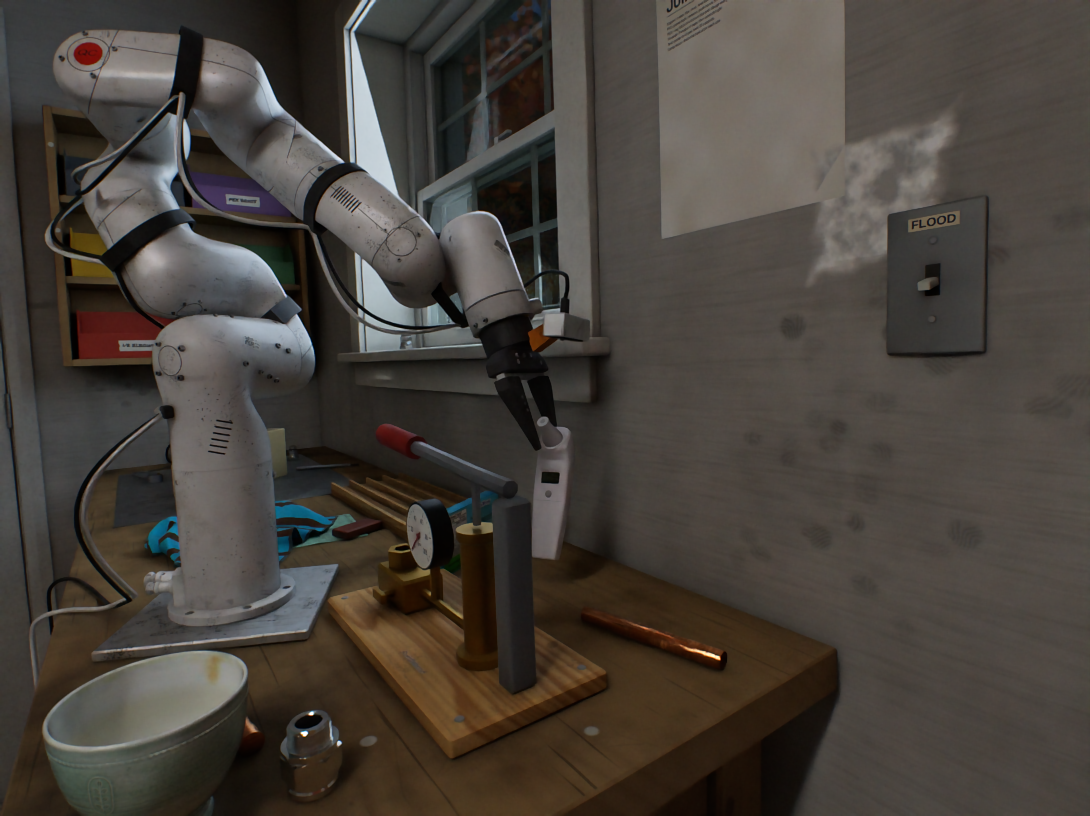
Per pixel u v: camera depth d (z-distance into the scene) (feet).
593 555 2.612
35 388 5.081
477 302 2.157
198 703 1.265
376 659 1.673
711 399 2.102
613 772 1.252
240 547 2.002
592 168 2.495
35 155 5.011
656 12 2.173
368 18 4.695
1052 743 1.356
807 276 1.775
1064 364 1.295
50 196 4.708
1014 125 1.336
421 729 1.418
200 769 1.044
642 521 2.434
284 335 2.208
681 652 1.700
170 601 2.065
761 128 1.862
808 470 1.816
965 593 1.486
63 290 4.784
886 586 1.646
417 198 5.172
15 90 4.914
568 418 2.797
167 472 4.937
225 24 5.797
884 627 1.658
